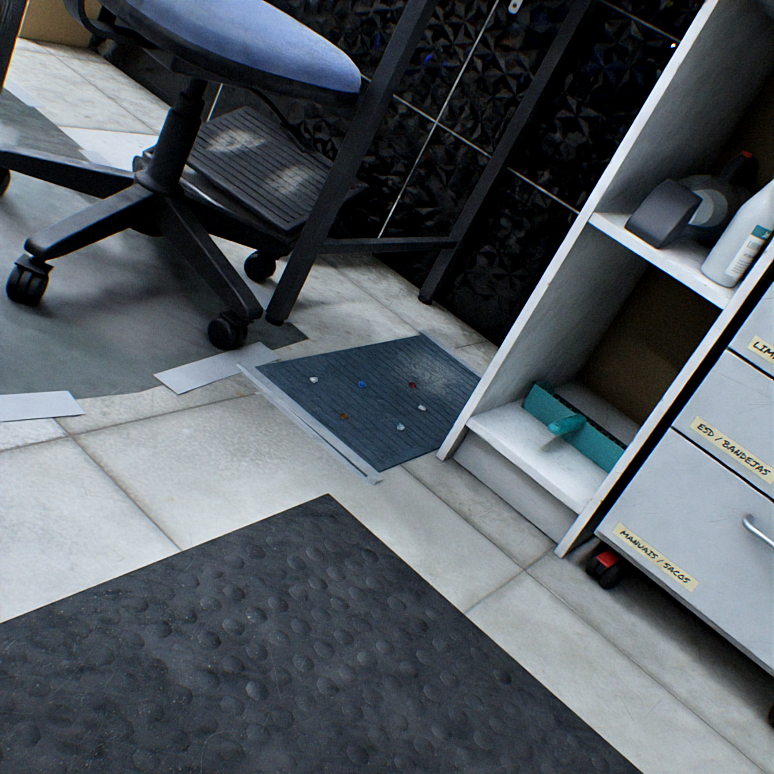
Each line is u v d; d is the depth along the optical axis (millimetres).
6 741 725
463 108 1941
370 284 1960
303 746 855
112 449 1106
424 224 2034
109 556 955
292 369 1476
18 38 2334
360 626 1032
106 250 1540
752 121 1523
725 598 1217
